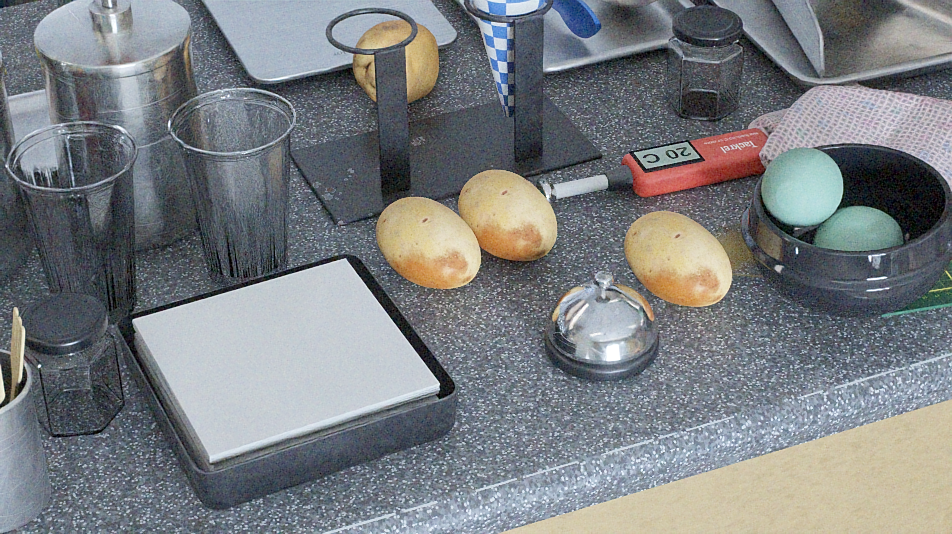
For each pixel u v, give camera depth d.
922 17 1.772
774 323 1.399
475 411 1.321
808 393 1.333
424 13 1.766
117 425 1.314
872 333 1.387
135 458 1.285
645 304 1.356
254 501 1.249
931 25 1.761
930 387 1.359
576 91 1.680
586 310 1.338
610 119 1.640
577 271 1.456
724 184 1.553
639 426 1.305
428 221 1.415
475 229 1.447
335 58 1.698
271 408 1.258
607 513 1.341
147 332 1.329
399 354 1.304
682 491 1.359
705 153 1.546
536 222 1.431
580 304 1.343
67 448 1.295
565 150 1.590
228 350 1.310
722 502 1.383
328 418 1.249
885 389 1.347
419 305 1.423
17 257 1.460
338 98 1.676
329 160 1.583
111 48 1.402
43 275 1.462
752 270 1.454
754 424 1.315
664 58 1.727
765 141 1.560
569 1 1.768
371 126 1.636
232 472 1.220
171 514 1.239
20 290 1.446
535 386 1.343
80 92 1.402
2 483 1.203
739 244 1.482
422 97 1.675
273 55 1.705
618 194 1.543
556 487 1.269
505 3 1.500
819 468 1.405
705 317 1.406
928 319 1.400
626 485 1.292
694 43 1.591
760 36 1.707
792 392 1.333
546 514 1.281
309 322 1.335
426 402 1.284
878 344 1.377
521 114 1.551
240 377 1.286
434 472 1.270
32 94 1.666
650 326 1.347
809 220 1.374
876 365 1.357
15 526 1.226
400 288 1.441
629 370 1.341
